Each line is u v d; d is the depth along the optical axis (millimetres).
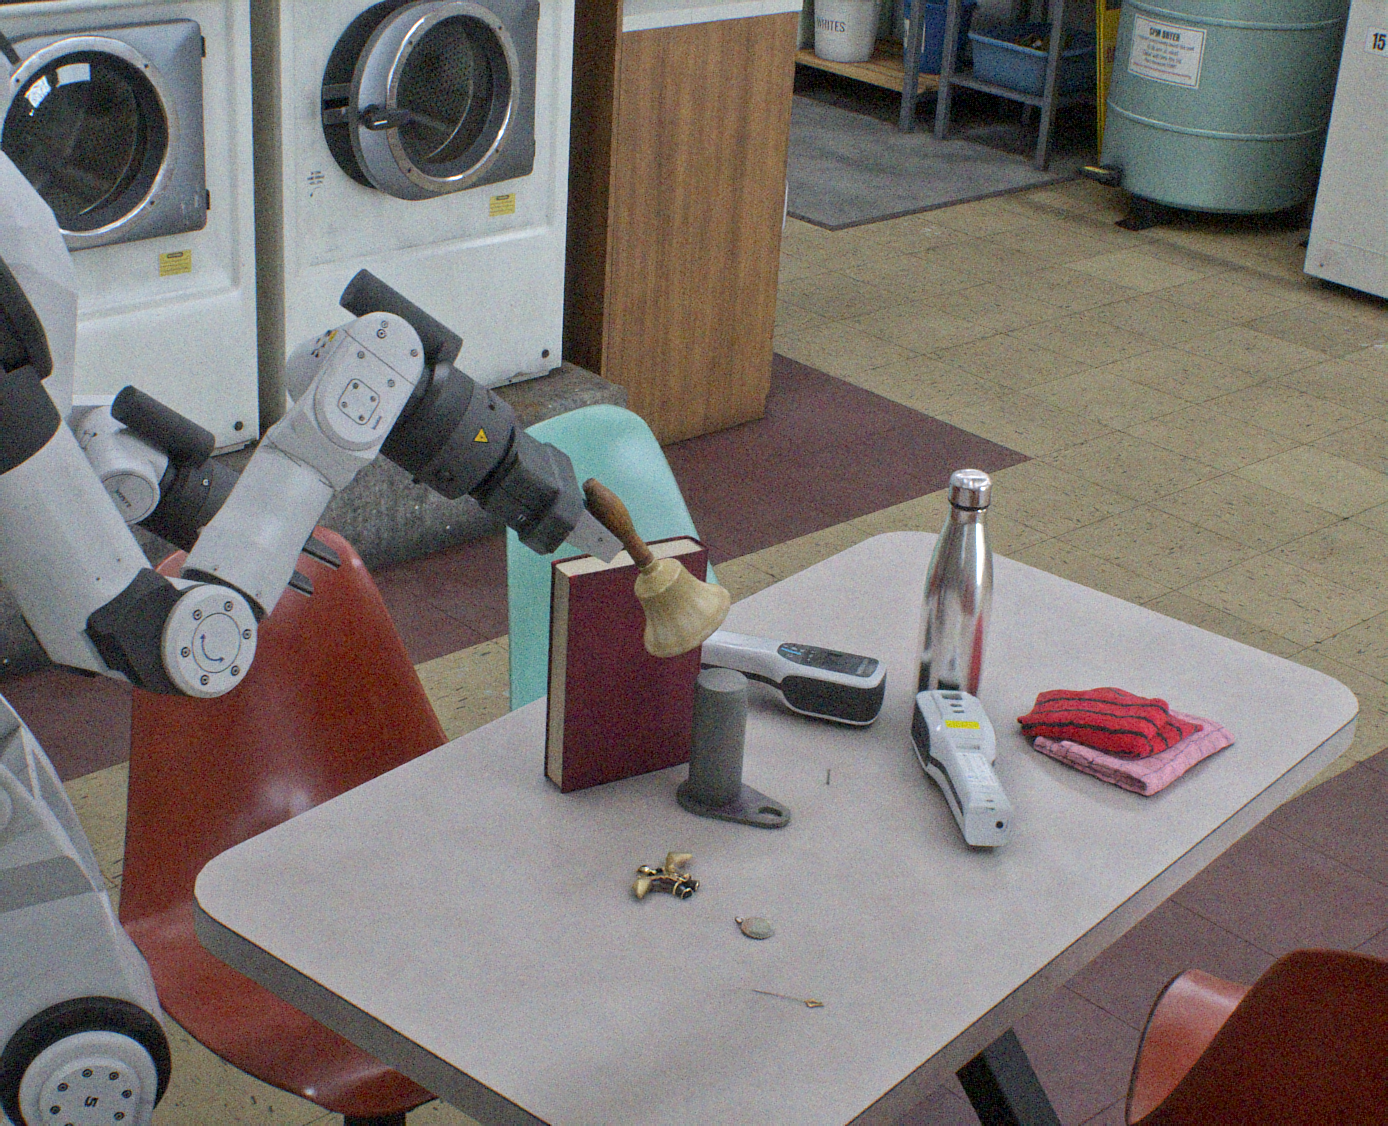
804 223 6568
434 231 4244
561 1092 1692
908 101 7609
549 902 1924
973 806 2030
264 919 1874
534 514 1745
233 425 4064
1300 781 2257
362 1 3957
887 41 8298
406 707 2507
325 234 4074
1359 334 5938
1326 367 5673
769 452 4909
